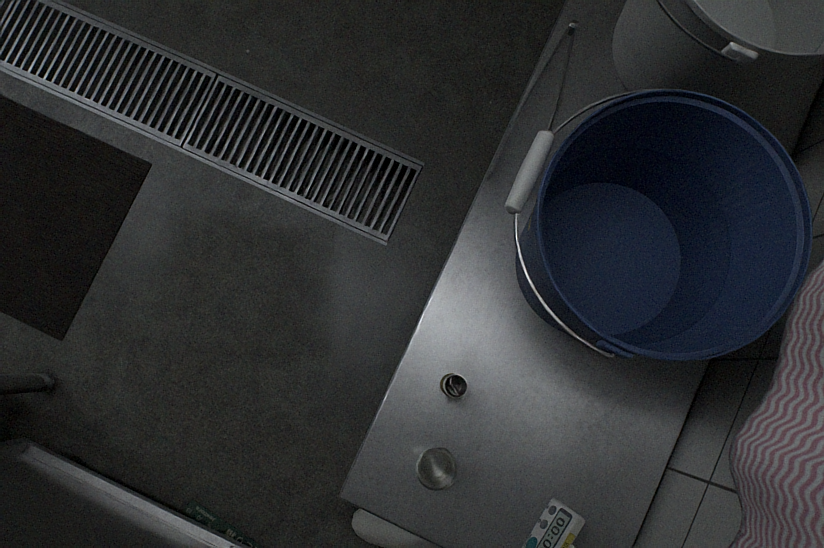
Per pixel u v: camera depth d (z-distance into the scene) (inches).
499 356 31.61
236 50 53.88
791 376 10.76
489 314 31.82
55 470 43.85
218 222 52.43
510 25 53.95
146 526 41.73
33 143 53.07
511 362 31.58
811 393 10.17
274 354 51.33
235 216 52.47
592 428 31.24
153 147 53.09
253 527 50.01
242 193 52.66
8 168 52.87
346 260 52.06
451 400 31.41
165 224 52.44
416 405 31.39
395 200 52.59
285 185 57.95
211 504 50.20
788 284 22.95
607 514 30.83
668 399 31.35
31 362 51.39
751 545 10.43
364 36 53.93
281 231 52.33
